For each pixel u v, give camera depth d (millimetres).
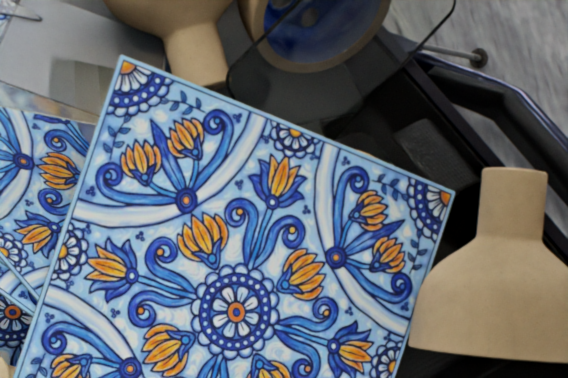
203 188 532
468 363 586
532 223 539
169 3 610
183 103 525
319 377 558
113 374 530
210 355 542
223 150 533
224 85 639
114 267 525
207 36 623
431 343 537
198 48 622
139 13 619
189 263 534
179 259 533
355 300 559
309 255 550
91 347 526
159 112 523
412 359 588
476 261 534
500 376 625
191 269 535
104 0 631
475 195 644
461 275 532
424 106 652
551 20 730
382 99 685
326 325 556
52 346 521
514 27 728
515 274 524
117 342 529
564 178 644
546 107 703
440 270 544
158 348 535
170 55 630
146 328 532
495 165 630
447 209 567
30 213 586
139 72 518
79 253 520
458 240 659
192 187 531
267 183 540
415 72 656
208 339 541
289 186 544
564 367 626
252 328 546
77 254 520
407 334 569
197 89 527
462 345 526
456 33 726
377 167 555
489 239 542
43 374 522
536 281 523
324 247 552
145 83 520
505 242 537
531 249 535
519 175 536
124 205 523
